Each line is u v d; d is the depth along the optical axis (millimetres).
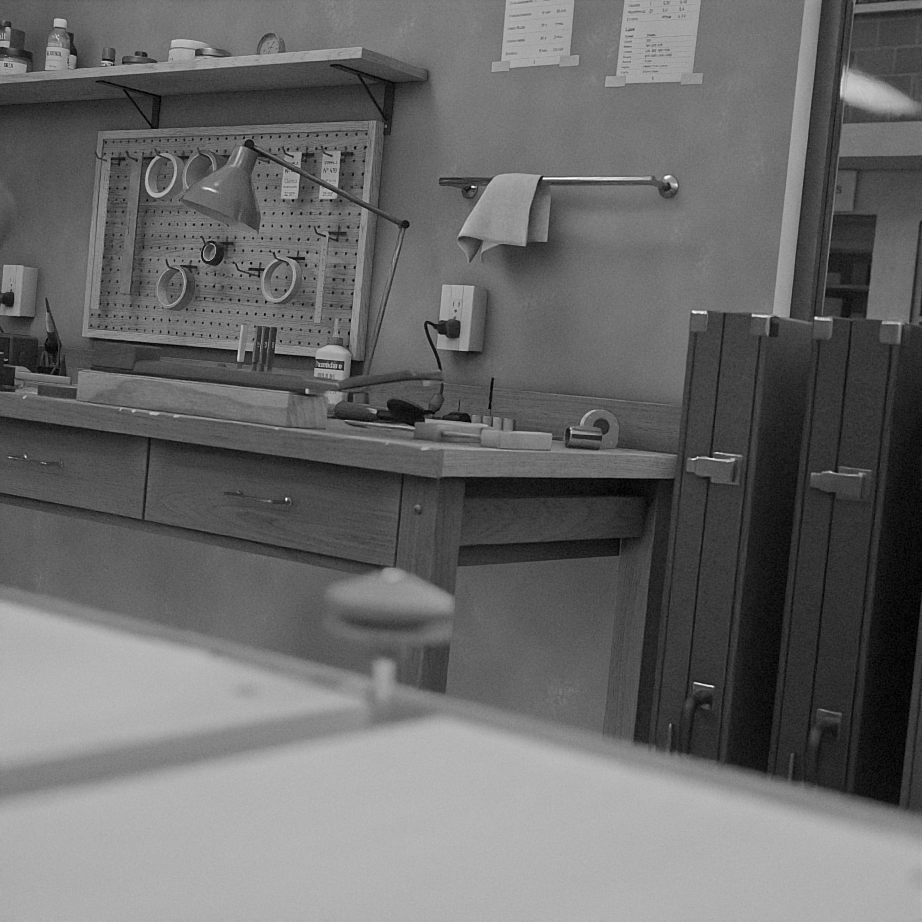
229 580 3158
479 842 404
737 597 1986
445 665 2055
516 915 351
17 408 2466
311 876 365
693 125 2521
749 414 1980
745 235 2461
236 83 3074
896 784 2005
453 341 2759
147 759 482
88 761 463
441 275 2835
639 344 2577
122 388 2362
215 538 2282
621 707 2494
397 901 353
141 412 2286
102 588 3399
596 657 2618
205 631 3198
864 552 1883
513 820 427
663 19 2558
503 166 2753
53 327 3265
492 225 2643
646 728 2511
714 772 579
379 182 2926
